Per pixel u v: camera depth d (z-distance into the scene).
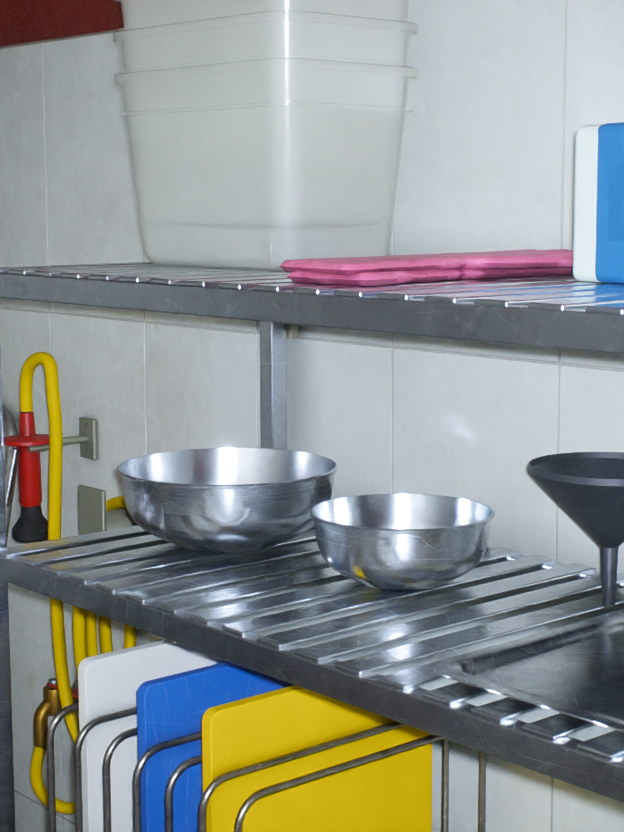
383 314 1.175
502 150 1.652
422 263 1.314
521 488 1.675
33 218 2.379
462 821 1.791
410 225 1.766
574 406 1.609
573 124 1.577
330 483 1.663
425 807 1.701
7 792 1.722
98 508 2.042
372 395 1.840
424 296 1.171
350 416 1.873
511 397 1.674
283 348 1.918
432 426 1.769
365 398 1.849
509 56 1.633
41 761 2.345
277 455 1.794
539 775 1.694
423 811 1.700
